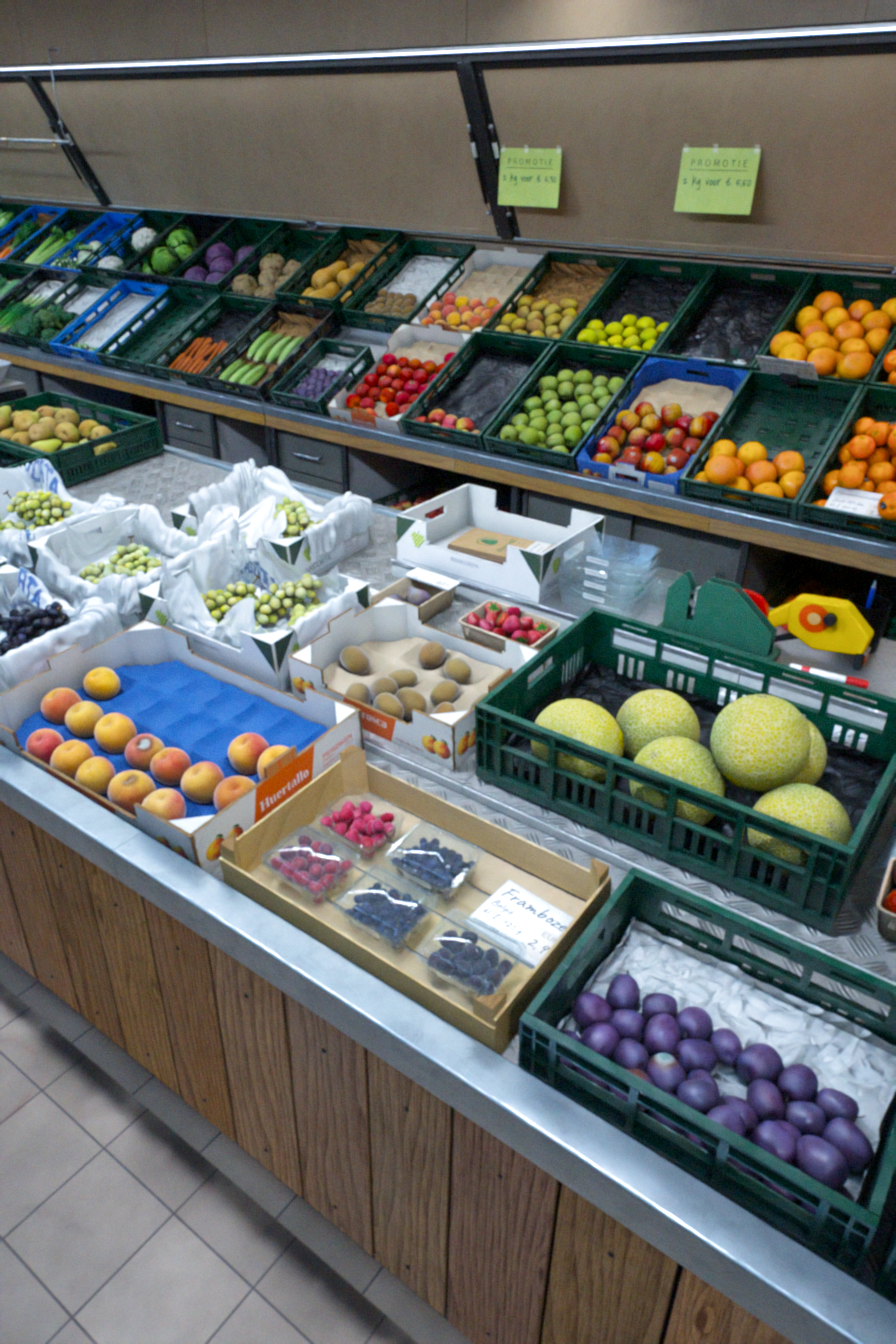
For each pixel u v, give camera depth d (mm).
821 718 1557
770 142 3248
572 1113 1040
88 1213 1610
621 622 1715
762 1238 926
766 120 3196
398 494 4336
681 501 3109
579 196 3839
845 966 1123
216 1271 1531
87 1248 1560
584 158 3687
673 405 3332
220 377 4371
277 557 2157
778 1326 905
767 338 3410
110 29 4655
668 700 1496
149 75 4635
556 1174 1033
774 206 3424
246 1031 1411
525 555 1969
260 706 1790
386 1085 1215
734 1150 957
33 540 2188
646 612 1971
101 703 1797
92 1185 1652
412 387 3911
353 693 1722
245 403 4200
